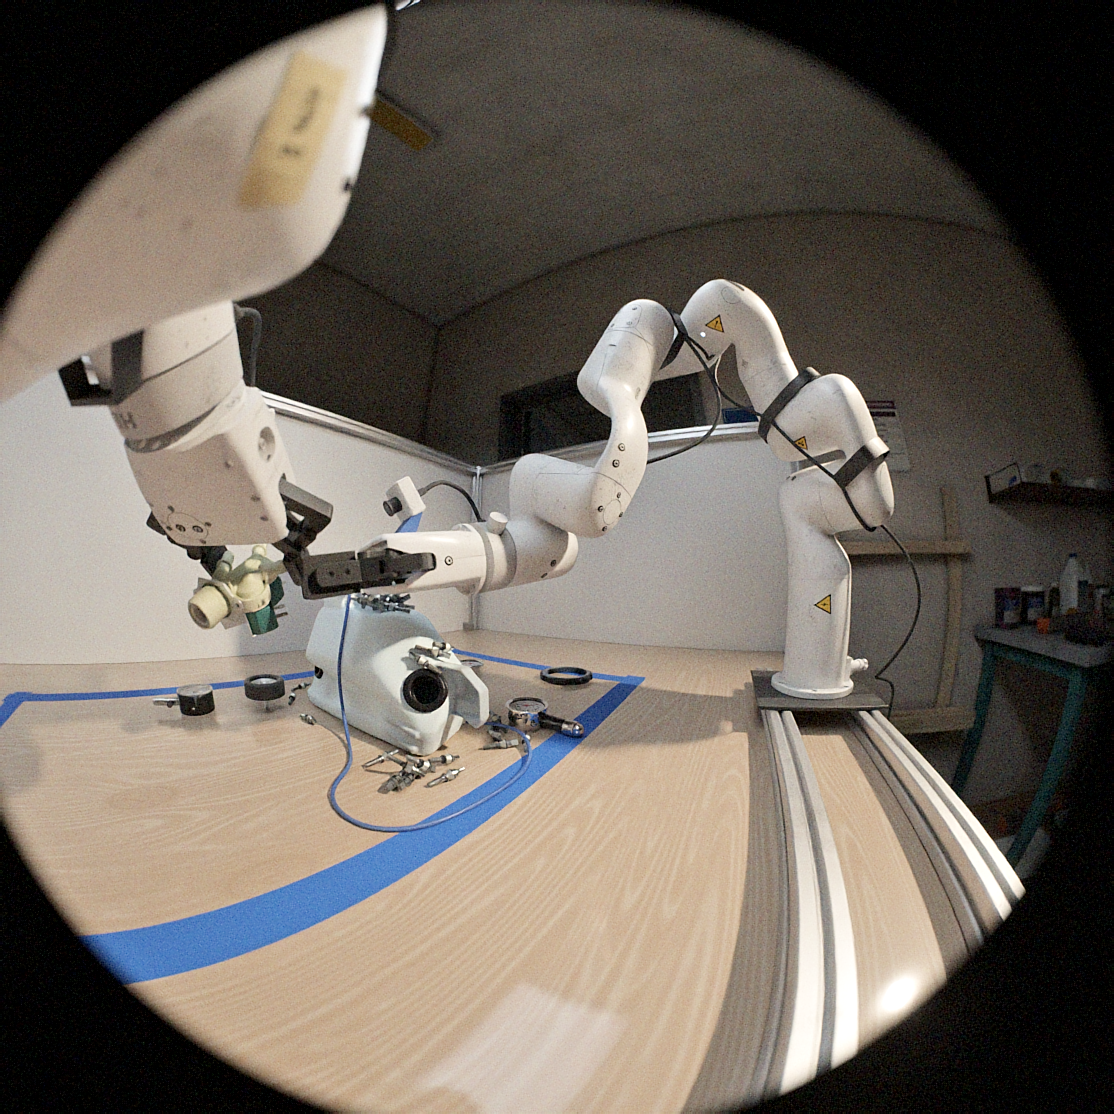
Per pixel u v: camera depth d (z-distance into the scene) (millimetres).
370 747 312
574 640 1031
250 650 592
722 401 1108
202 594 159
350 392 1606
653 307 325
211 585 171
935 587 640
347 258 1282
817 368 877
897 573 739
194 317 65
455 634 1104
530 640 1029
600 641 999
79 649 243
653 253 1227
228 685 396
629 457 317
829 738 268
